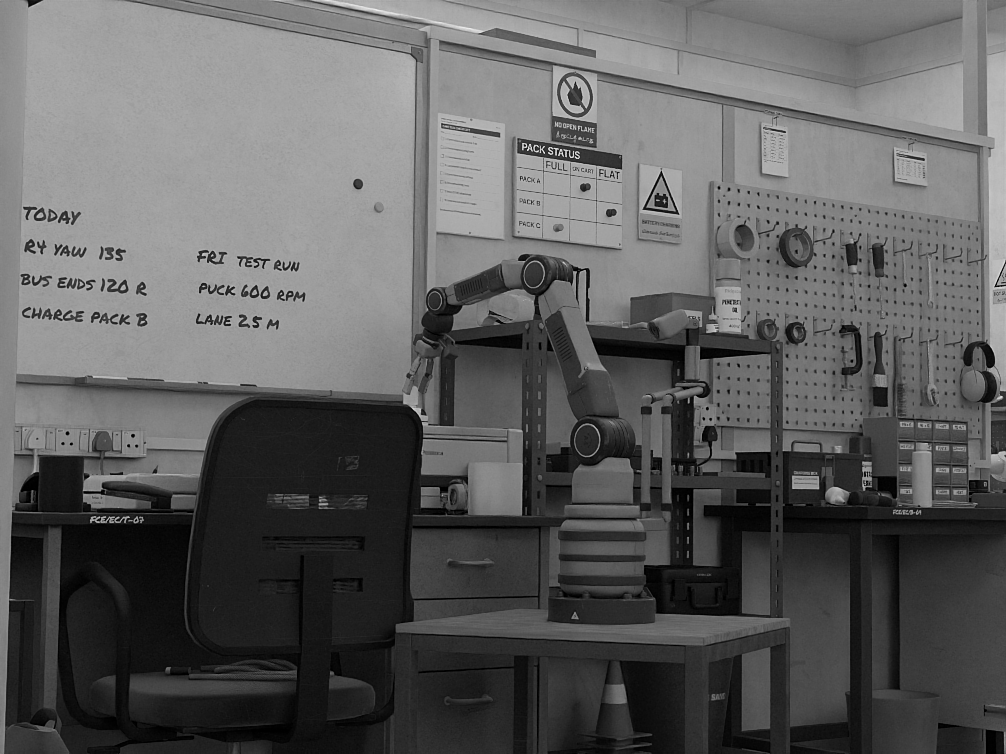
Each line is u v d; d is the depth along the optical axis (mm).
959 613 5027
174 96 4020
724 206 4992
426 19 7282
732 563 4842
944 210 5569
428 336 3721
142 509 3311
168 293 3986
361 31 4334
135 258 3944
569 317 3457
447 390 4378
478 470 3852
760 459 4775
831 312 5221
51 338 3820
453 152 4470
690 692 3002
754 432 5039
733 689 4820
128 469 3922
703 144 4983
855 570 4476
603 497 3342
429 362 3773
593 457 3361
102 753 3238
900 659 5193
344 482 3188
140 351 3939
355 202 4287
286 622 3134
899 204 5448
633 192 4823
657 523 3541
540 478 4088
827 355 5201
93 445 3828
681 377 4867
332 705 3262
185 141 4030
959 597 5030
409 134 4389
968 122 5712
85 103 3894
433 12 7304
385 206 4336
